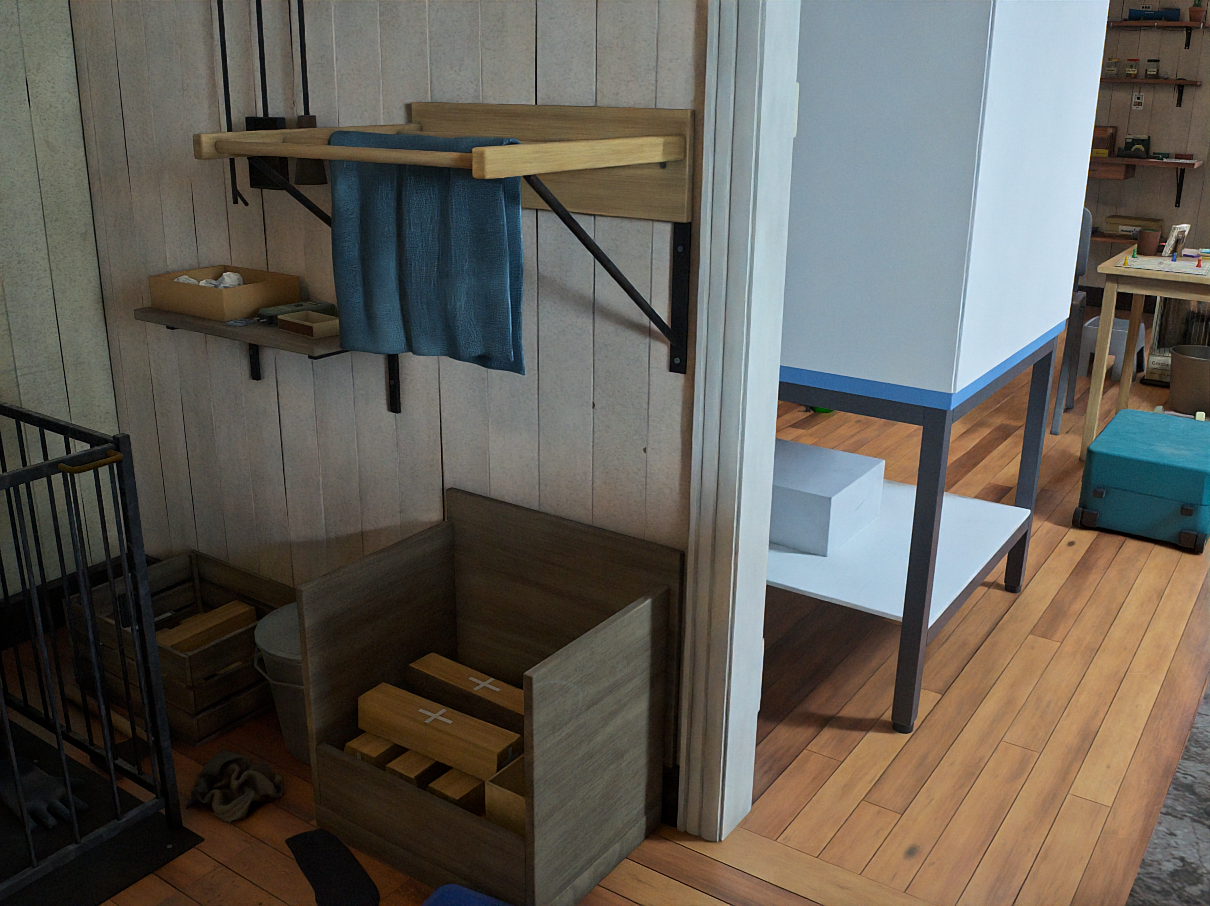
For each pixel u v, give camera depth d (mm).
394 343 1595
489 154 1260
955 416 2077
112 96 2367
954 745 2206
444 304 1523
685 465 1770
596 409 1841
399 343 1593
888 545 2567
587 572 1915
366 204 1555
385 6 1877
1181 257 3900
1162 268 3631
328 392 2208
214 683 2168
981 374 2113
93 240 2531
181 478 2579
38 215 2411
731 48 1529
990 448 4006
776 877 1834
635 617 1745
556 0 1685
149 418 2592
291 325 1906
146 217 2403
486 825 1686
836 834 1941
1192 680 2450
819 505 2476
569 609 1961
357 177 1564
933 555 2131
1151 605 2807
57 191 2436
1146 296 6423
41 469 1590
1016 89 1965
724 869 1853
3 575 2053
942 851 1898
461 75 1823
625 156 1483
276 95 2080
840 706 2344
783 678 2452
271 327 1958
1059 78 2199
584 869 1765
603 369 1813
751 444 1715
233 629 2411
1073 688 2417
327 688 1878
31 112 2352
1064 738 2230
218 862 1850
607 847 1814
